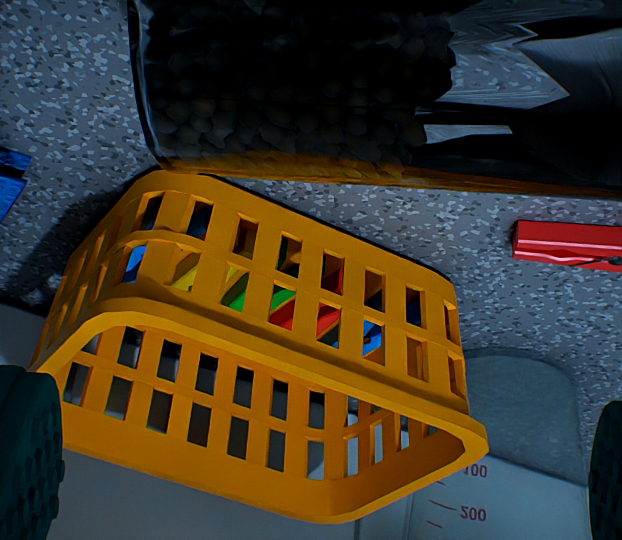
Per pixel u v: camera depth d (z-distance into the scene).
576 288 0.508
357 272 0.475
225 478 0.535
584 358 0.557
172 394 0.539
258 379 0.562
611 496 0.136
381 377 0.454
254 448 0.548
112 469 0.546
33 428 0.133
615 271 0.476
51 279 0.541
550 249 0.467
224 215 0.452
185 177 0.454
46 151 0.461
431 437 0.503
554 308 0.523
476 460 0.482
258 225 0.483
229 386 0.553
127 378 0.529
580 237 0.465
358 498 0.538
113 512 0.537
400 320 0.474
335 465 0.555
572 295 0.513
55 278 0.540
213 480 0.532
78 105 0.436
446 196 0.462
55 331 0.476
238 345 0.419
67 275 0.507
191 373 0.545
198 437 0.574
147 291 0.418
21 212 0.498
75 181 0.476
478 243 0.486
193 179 0.455
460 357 0.486
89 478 0.539
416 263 0.502
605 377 0.570
